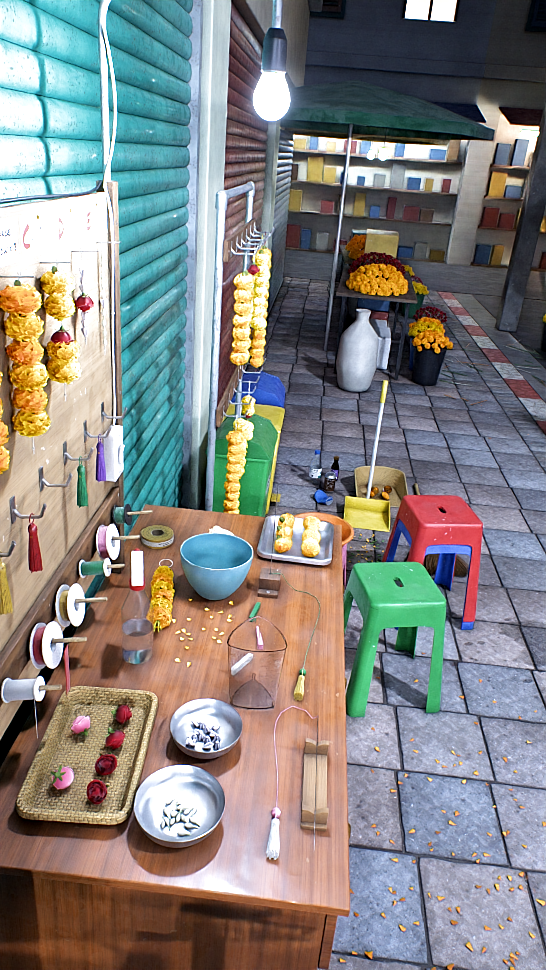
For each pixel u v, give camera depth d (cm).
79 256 131.7
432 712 255.1
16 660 117.2
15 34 132.3
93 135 179.1
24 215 106.1
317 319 854.7
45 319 118.3
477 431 534.7
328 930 112.1
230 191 204.1
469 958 178.5
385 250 762.7
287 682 151.2
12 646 115.6
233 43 384.3
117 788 123.1
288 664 156.5
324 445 483.2
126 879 108.7
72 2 156.8
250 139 511.4
